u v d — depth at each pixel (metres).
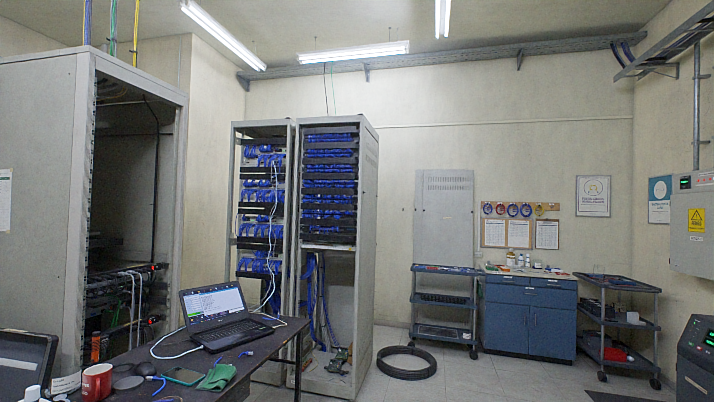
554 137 3.410
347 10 3.003
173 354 1.357
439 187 3.669
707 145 2.331
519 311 3.028
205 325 1.583
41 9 3.145
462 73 3.683
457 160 3.668
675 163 2.639
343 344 2.987
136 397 1.047
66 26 3.435
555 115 3.414
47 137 1.416
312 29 3.338
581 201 3.319
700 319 1.586
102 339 1.510
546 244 3.380
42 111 1.430
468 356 3.074
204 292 1.679
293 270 2.423
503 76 3.564
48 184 1.406
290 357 2.412
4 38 3.301
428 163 3.755
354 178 2.327
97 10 3.132
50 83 1.422
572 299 2.914
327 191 2.379
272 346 1.468
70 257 1.359
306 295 3.102
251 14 3.114
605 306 2.884
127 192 2.009
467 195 3.574
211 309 1.652
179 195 1.876
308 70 4.024
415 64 3.766
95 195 2.081
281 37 3.514
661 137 2.812
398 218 3.829
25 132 1.456
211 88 3.788
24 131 1.458
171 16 3.191
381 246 3.874
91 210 2.086
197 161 3.597
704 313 2.318
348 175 2.339
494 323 3.083
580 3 2.799
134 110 2.015
